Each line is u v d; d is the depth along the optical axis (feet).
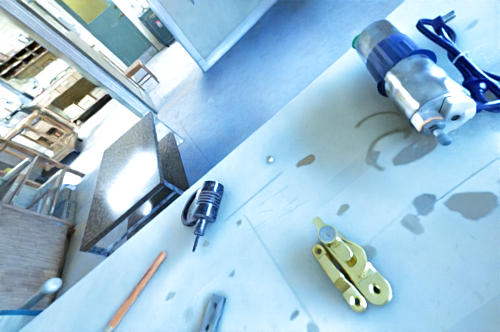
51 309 1.434
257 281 0.853
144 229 1.419
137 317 1.058
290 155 1.131
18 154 13.037
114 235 6.966
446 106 0.721
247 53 9.830
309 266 0.787
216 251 1.031
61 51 8.666
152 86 15.132
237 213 1.094
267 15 11.171
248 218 1.042
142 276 1.160
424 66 0.803
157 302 1.045
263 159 1.218
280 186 1.051
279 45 8.599
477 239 0.624
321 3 8.683
